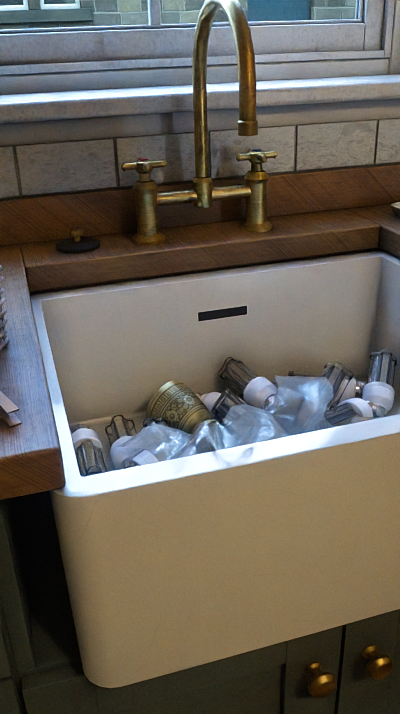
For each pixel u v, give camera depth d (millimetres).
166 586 598
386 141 1156
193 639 640
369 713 844
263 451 578
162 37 1139
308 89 1062
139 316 987
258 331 1056
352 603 687
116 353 1000
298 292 1049
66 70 1103
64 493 533
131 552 569
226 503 576
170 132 1054
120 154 1034
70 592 595
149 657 633
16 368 645
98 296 955
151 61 1136
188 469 558
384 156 1167
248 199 1050
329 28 1215
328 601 674
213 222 1116
